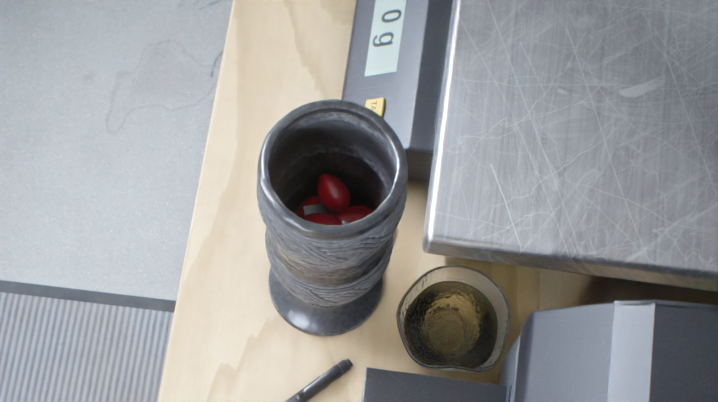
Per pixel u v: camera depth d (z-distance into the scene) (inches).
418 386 27.38
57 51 72.99
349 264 24.53
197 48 72.87
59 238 69.28
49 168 70.63
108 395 66.11
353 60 30.97
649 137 28.34
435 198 27.99
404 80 29.80
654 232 27.61
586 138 28.36
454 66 29.00
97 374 66.48
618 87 28.75
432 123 29.21
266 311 30.32
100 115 71.62
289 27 32.78
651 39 29.12
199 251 30.85
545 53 29.06
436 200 27.96
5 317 67.59
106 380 66.37
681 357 22.94
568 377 24.07
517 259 28.06
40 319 67.52
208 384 29.78
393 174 24.37
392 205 22.62
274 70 32.39
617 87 28.75
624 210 27.79
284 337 30.11
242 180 31.43
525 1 29.51
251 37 32.71
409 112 29.38
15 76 72.52
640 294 30.27
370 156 24.97
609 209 27.80
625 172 28.08
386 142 23.51
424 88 29.50
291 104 32.07
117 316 67.48
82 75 72.46
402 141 29.20
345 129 24.39
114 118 71.54
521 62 29.00
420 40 29.95
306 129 24.21
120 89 72.12
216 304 30.41
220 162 31.60
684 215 27.72
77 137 71.21
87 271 68.63
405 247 30.78
